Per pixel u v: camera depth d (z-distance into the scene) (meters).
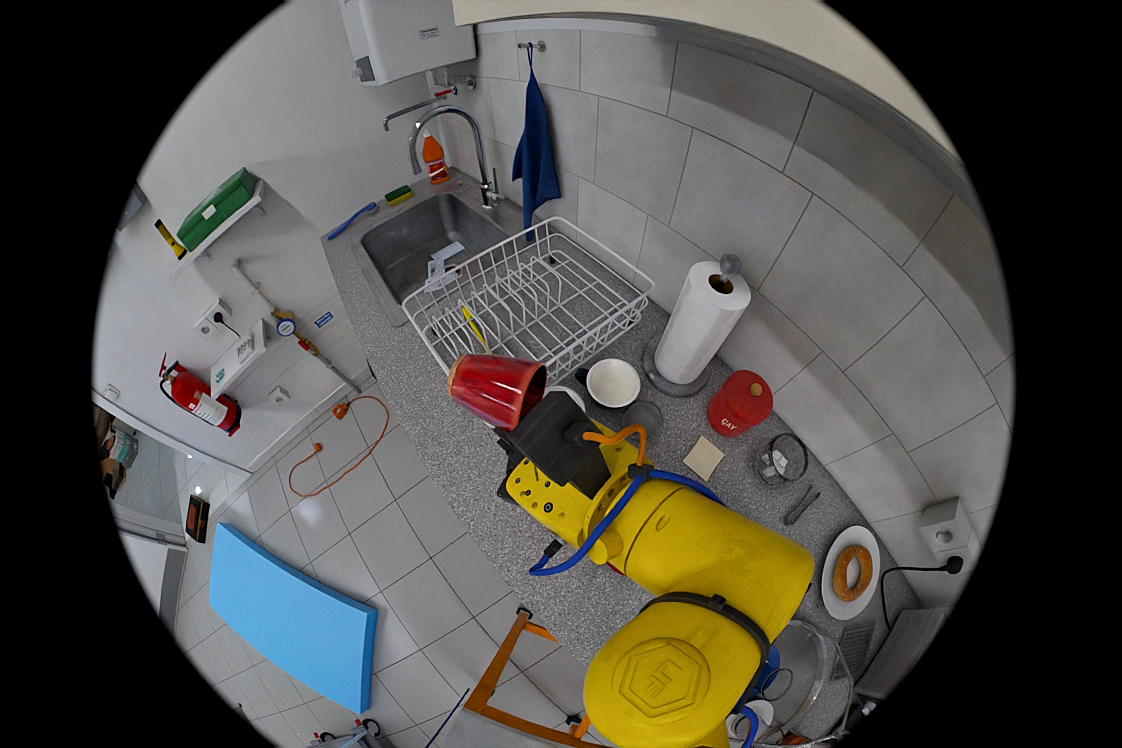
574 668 0.989
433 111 0.557
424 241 1.068
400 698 0.870
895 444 0.324
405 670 0.953
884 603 0.321
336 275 0.797
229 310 0.814
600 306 0.694
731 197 0.387
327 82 0.557
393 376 0.625
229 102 0.358
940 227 0.145
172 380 0.655
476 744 0.281
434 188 0.992
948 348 0.194
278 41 0.321
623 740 0.069
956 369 0.188
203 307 0.719
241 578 0.975
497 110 0.651
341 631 0.942
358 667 0.863
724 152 0.344
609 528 0.188
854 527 0.413
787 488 0.488
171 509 1.160
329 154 0.764
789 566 0.116
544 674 0.977
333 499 1.341
